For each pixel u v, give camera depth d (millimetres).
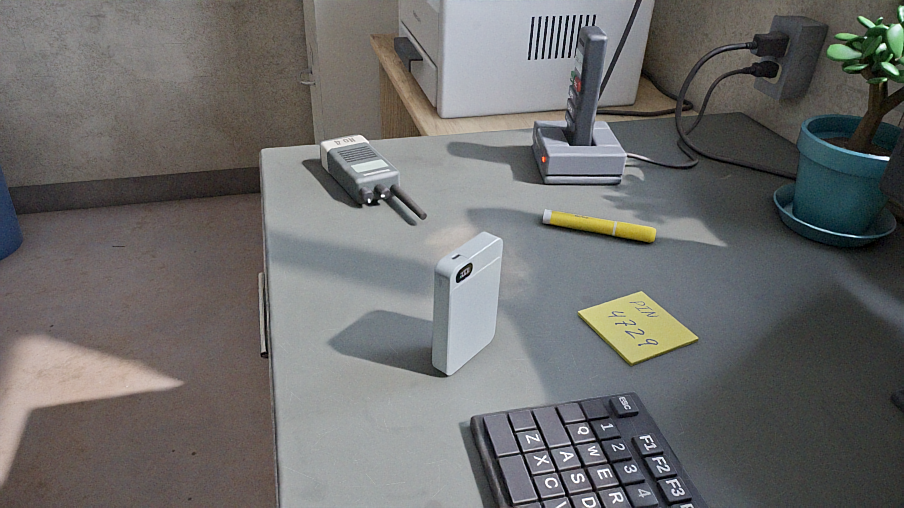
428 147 910
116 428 1423
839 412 516
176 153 2177
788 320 611
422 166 860
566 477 437
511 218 754
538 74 1110
